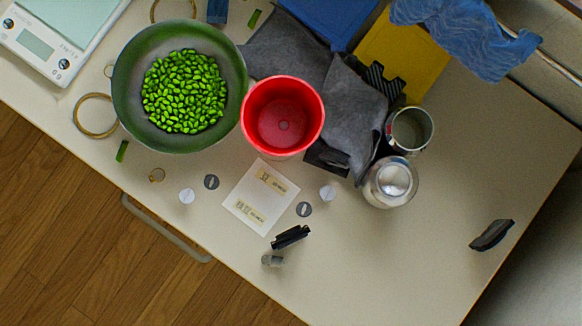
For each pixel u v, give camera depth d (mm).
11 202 2023
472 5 906
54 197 2024
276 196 1164
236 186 1165
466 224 1162
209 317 2002
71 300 2005
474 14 913
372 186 1055
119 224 2019
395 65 1126
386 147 1109
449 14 950
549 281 1081
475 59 990
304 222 1162
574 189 1250
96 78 1178
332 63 1133
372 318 1152
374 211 1164
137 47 1131
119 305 2004
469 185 1167
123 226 2019
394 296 1154
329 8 1133
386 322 1152
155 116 1154
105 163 1169
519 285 1191
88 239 2016
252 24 1175
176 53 1160
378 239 1161
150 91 1154
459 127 1173
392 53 1128
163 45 1154
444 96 1177
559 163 1169
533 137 1172
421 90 1125
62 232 2018
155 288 2007
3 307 2003
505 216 1163
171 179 1167
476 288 1155
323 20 1131
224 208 1164
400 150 1068
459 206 1164
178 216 1163
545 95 1166
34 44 1158
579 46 946
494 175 1168
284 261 1149
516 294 1176
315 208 1164
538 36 905
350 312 1153
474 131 1173
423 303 1154
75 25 1154
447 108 1175
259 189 1165
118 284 2008
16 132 2037
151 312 2003
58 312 2002
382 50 1128
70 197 2024
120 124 1173
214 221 1162
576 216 1155
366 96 1129
